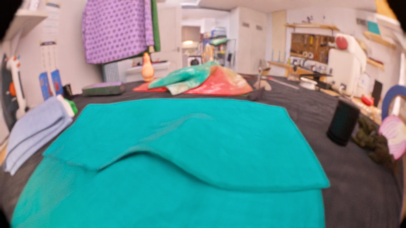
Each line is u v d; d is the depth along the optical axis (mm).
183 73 260
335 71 396
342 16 905
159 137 83
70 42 460
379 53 524
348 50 288
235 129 133
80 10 430
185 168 74
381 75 625
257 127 137
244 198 71
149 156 79
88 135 120
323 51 1657
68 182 64
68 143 104
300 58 2306
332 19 1147
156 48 867
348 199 50
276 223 53
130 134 125
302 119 159
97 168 80
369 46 671
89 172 79
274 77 448
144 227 53
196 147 91
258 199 69
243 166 91
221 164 91
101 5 432
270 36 3003
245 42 3135
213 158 92
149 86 258
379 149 61
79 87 660
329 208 52
